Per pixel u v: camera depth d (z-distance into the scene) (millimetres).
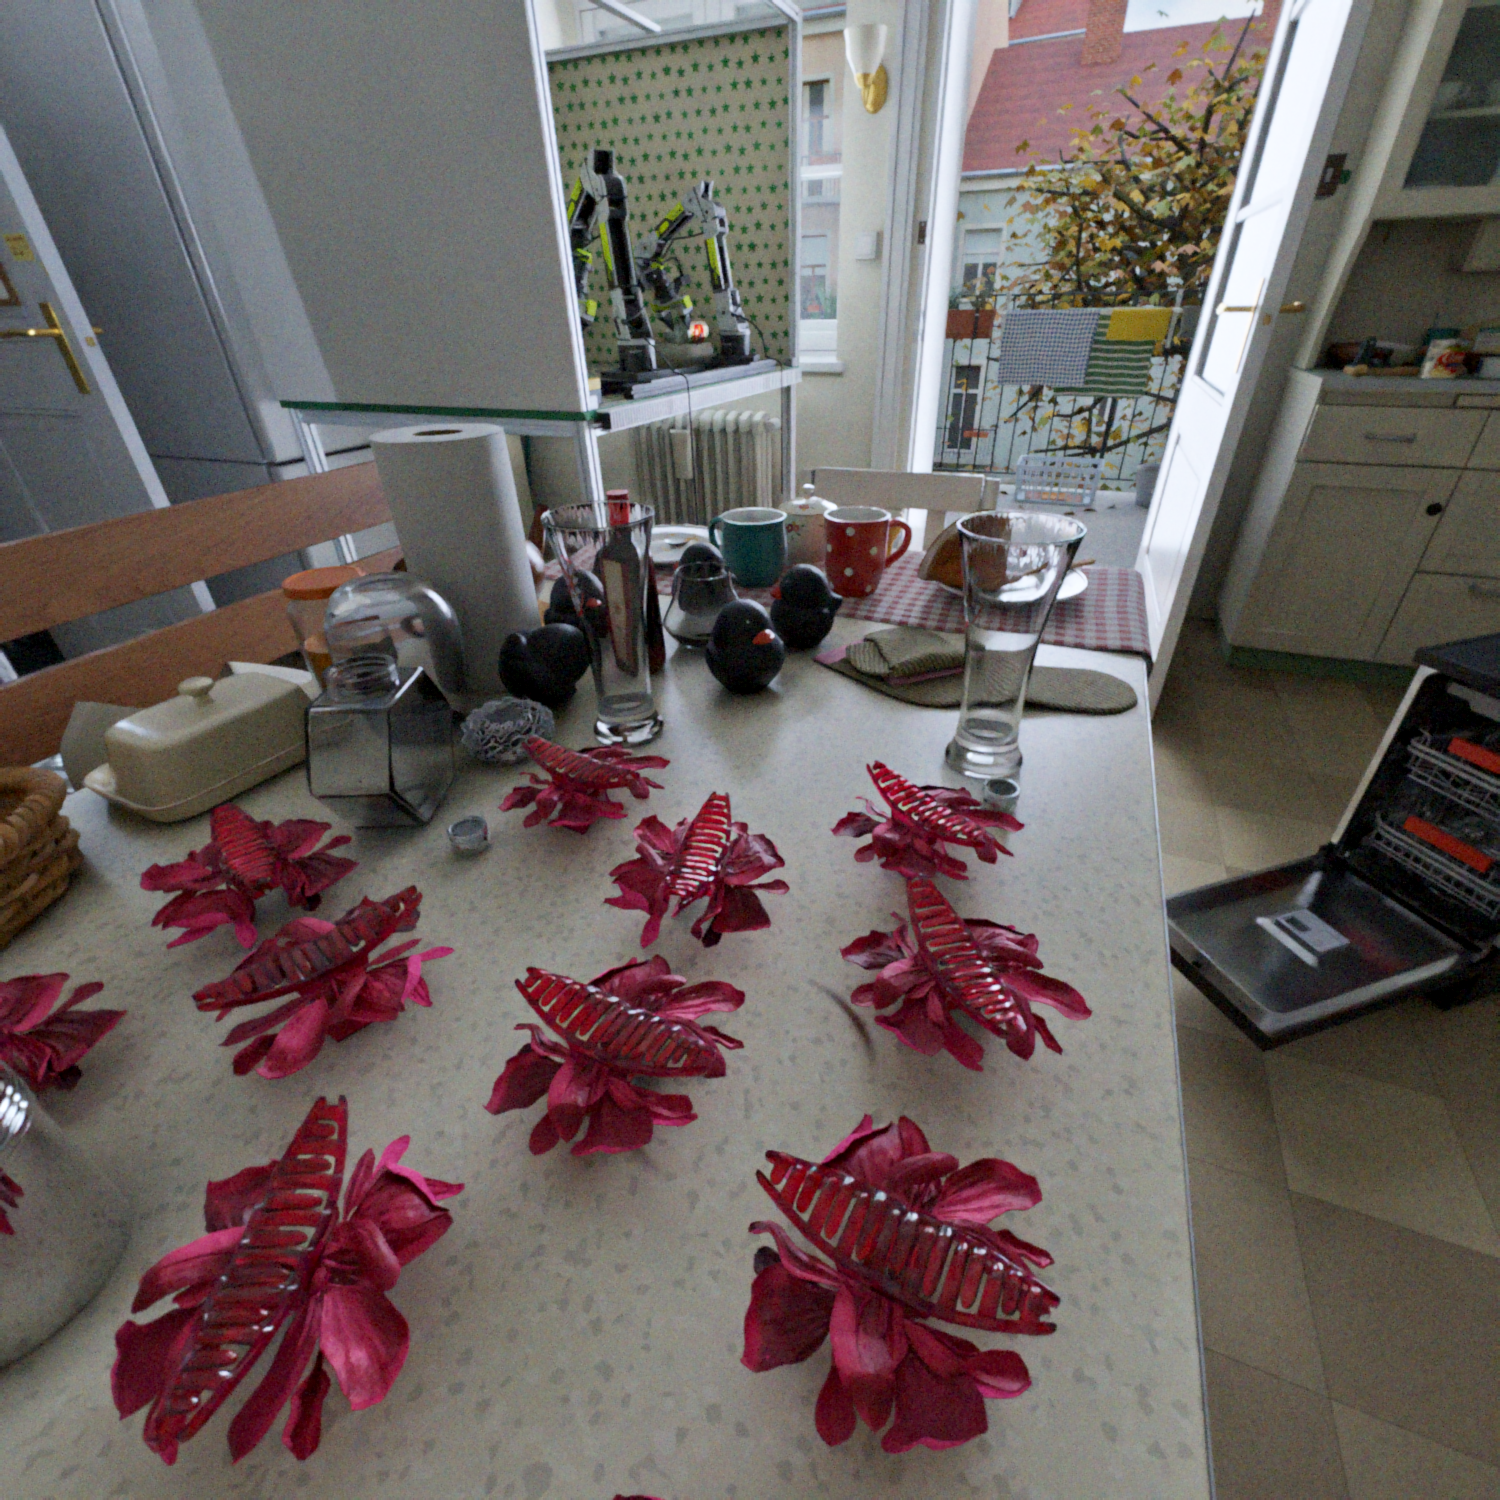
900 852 448
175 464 2351
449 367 1654
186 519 1045
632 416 1705
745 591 947
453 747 626
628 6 2763
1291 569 2243
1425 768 1386
